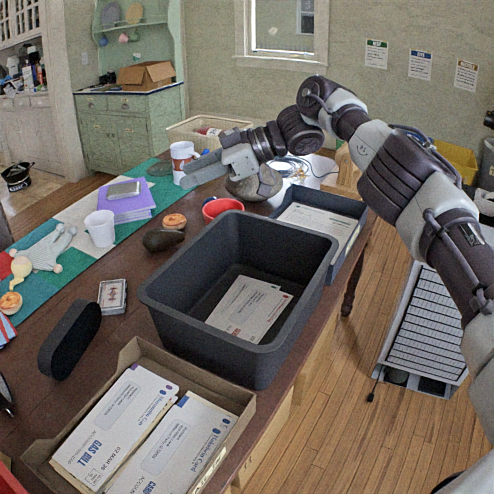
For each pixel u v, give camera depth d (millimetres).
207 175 620
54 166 3223
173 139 1475
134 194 1141
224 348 583
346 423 1304
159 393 604
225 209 1017
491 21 2104
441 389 1368
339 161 1189
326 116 505
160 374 653
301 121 577
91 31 2620
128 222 1091
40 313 773
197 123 1636
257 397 619
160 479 468
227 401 608
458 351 1170
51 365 581
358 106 488
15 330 713
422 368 1298
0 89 3111
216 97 3974
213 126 1622
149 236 933
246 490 1087
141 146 2666
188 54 3813
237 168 593
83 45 2617
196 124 1630
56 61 2429
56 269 876
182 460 499
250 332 735
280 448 1230
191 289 776
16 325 733
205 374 599
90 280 876
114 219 1075
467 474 106
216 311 787
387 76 2941
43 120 2955
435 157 359
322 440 1249
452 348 1177
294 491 1078
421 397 1365
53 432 529
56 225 1088
